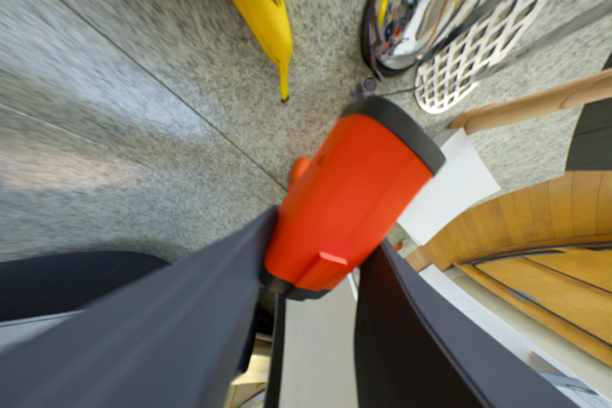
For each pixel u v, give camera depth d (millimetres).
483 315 1397
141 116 147
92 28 125
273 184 203
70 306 170
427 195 196
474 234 1662
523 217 1531
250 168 191
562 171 224
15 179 179
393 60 119
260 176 197
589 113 616
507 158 205
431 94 155
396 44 109
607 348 1464
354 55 134
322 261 52
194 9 117
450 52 139
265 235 67
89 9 122
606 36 156
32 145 162
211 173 188
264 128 169
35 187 183
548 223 1582
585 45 157
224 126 162
